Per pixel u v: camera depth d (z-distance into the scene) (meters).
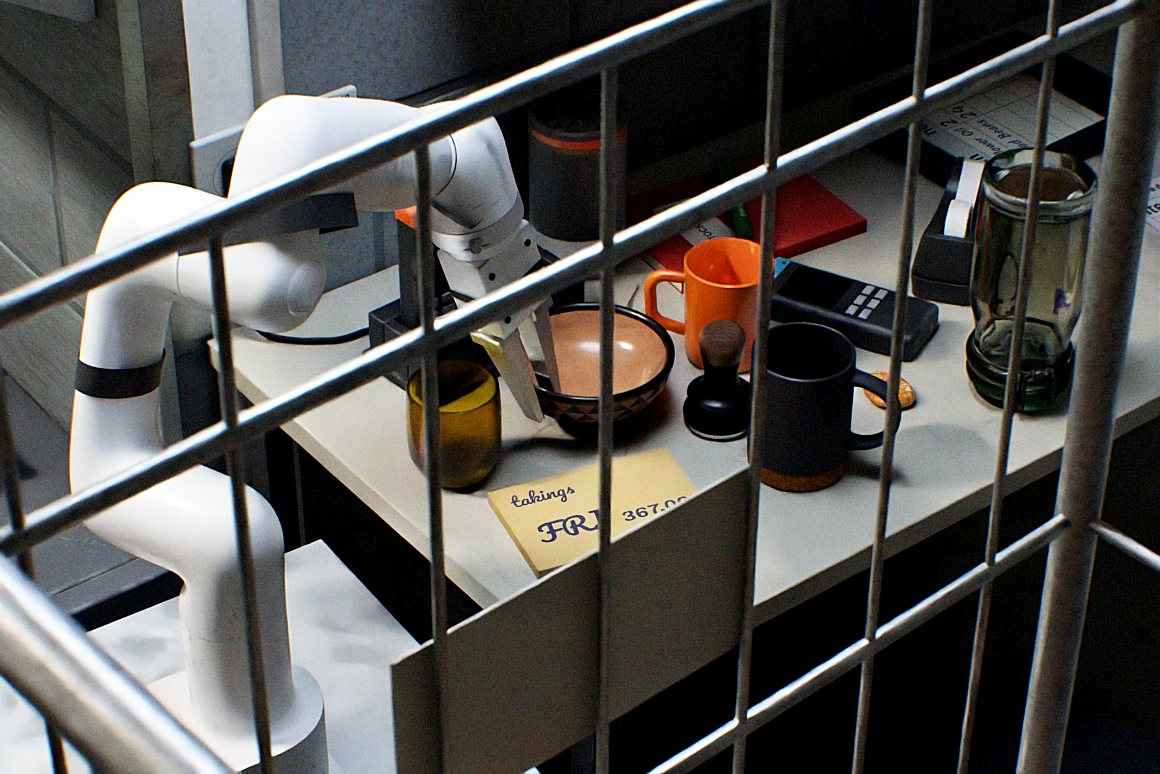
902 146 2.574
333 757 2.073
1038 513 2.837
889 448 1.166
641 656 1.125
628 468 2.184
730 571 1.141
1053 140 2.622
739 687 1.180
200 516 1.870
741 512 1.125
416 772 1.056
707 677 3.104
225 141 2.241
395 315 2.276
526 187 2.510
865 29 2.698
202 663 1.938
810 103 2.690
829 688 3.089
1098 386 1.258
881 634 1.241
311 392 0.897
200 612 1.905
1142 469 2.669
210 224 0.827
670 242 2.451
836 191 2.553
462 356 2.270
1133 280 1.225
